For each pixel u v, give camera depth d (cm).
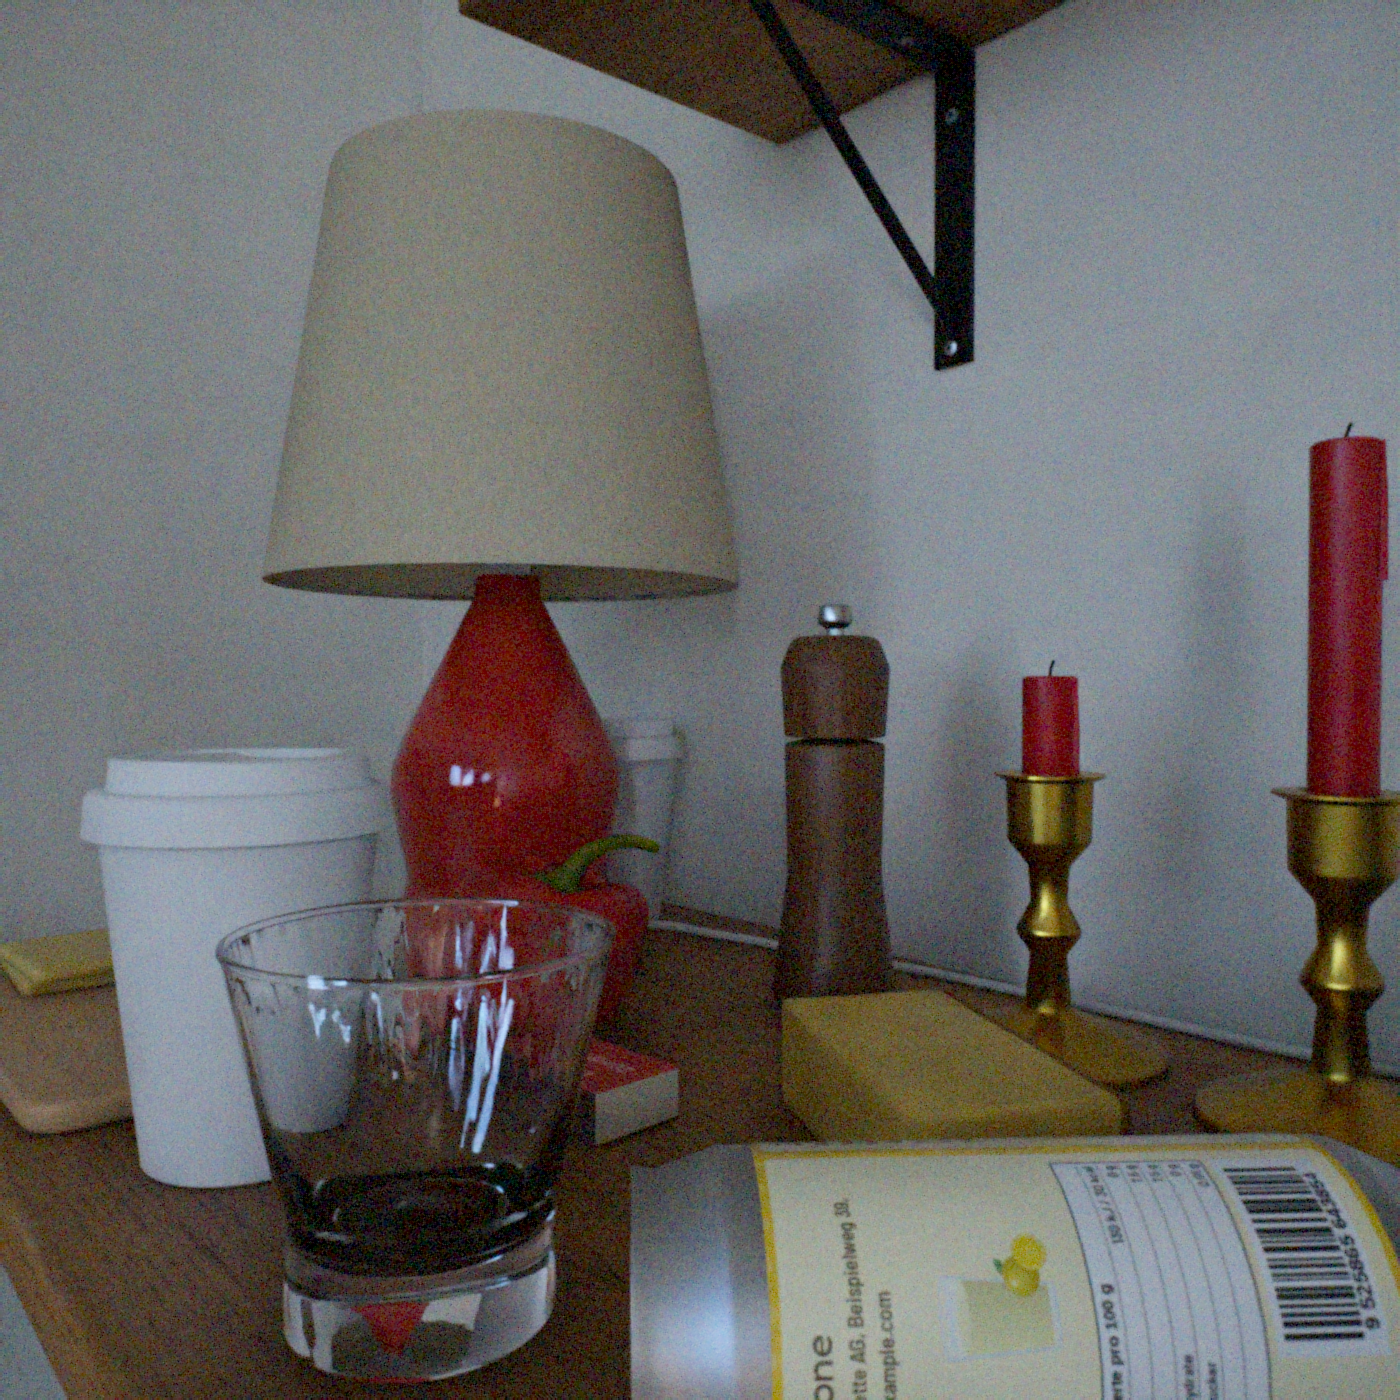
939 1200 20.1
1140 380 52.9
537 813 55.2
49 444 87.5
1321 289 46.9
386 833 105.1
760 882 72.5
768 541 71.7
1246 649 49.3
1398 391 44.7
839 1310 18.8
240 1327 26.2
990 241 59.0
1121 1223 19.8
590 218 52.2
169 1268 28.9
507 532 48.8
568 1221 31.4
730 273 74.2
